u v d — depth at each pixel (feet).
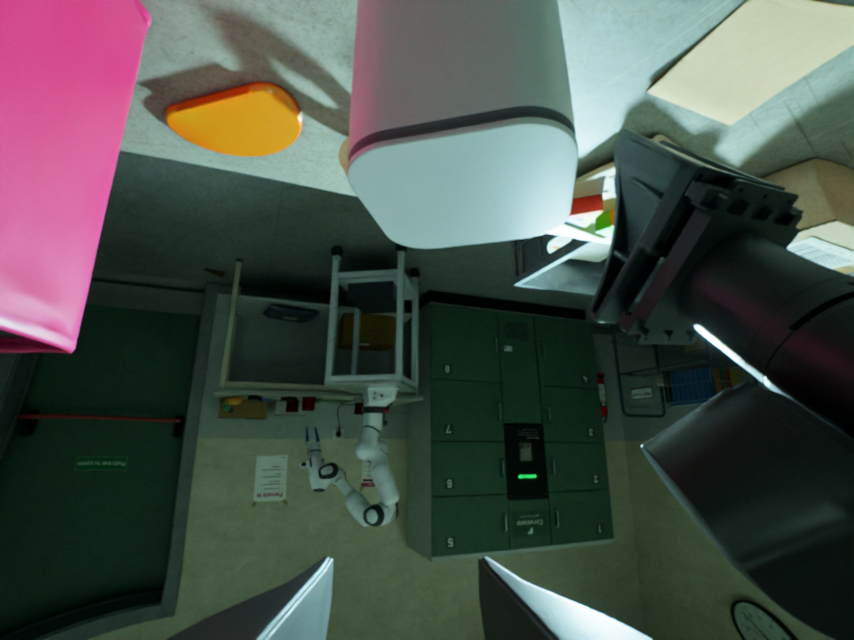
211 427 9.986
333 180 1.941
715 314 0.712
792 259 0.668
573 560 12.203
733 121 1.536
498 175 0.680
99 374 10.042
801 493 0.525
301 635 0.317
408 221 0.820
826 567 0.530
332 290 8.382
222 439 9.999
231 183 6.628
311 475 8.305
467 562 11.172
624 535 12.996
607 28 1.214
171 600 8.811
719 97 1.433
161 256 9.271
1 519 8.923
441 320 10.945
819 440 0.528
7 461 9.126
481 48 0.621
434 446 9.999
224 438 10.018
